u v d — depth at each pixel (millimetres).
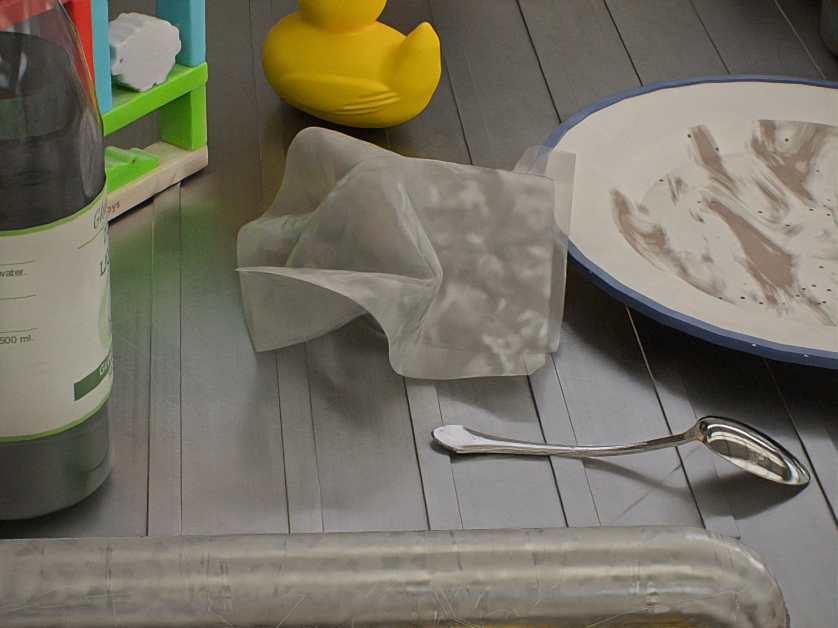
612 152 890
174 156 870
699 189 887
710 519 689
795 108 938
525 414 739
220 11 1031
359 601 339
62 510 675
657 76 991
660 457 721
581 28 1039
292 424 723
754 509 698
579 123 904
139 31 816
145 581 335
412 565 341
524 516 687
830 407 754
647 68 998
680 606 346
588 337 786
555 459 714
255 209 858
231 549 340
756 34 1045
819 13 1073
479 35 1024
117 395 735
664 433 733
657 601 345
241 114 933
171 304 787
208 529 671
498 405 743
